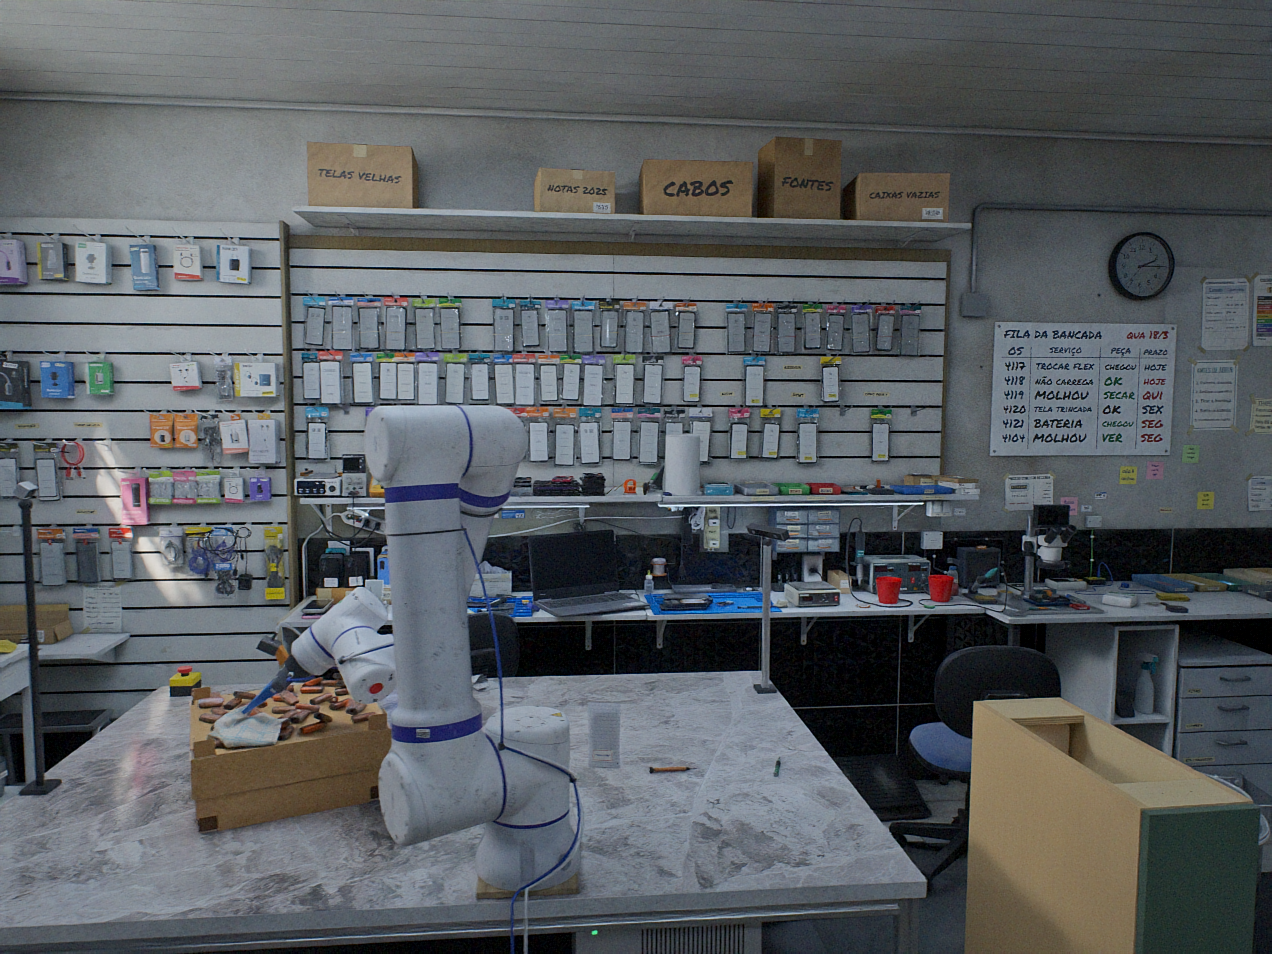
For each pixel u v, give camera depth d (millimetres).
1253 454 3852
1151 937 1622
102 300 3245
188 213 3326
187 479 3295
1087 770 1788
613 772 2156
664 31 2658
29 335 3230
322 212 3103
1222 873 1632
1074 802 1811
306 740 1911
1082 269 3703
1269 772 3346
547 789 1626
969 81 3065
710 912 1652
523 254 3447
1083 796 1783
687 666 3663
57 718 3190
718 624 3662
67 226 3212
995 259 3661
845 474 3653
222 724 1907
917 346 3610
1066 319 3714
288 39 2732
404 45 2774
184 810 1949
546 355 3478
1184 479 3829
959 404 3697
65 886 1645
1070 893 1825
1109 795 1705
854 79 3051
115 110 3271
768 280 3553
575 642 3606
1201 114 3406
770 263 3549
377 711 2088
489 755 1582
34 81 3105
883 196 3317
